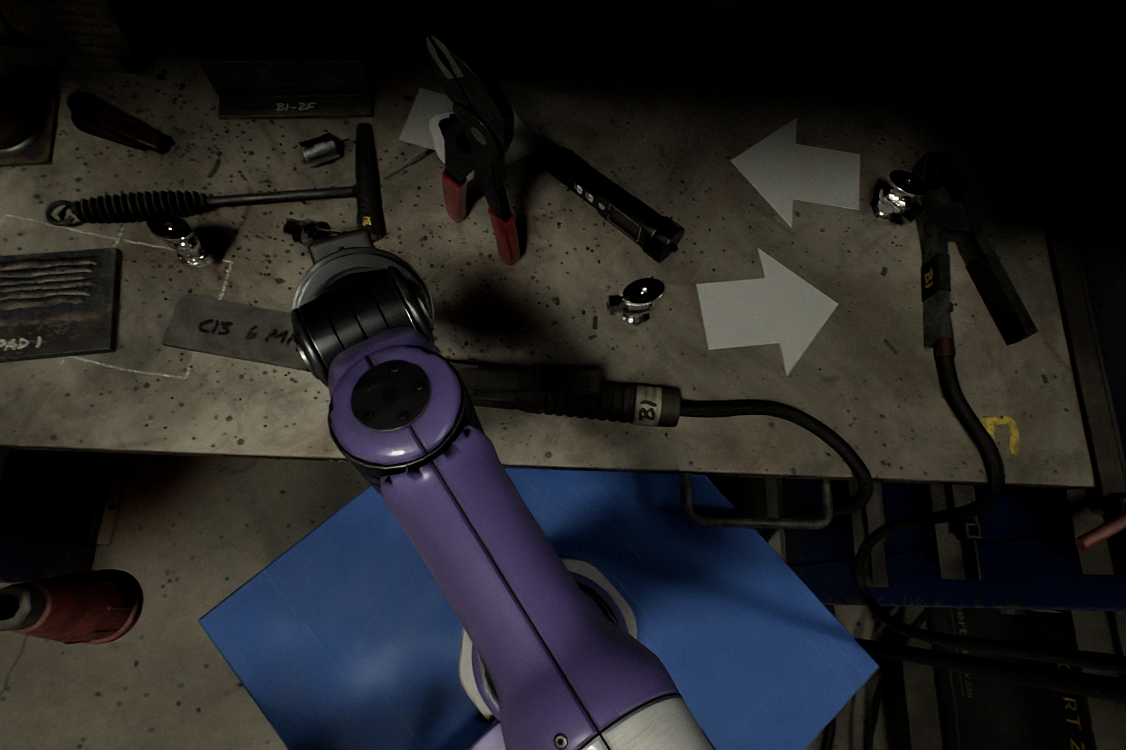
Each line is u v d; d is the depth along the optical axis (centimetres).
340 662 60.5
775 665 63.0
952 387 65.7
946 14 82.6
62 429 60.5
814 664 63.3
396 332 26.7
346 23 75.8
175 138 70.0
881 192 68.6
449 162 60.0
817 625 64.4
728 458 64.2
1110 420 66.9
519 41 76.8
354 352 26.1
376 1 77.0
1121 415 66.4
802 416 64.1
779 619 64.3
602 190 67.9
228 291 65.5
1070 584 71.1
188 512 145.6
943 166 72.4
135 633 138.0
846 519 122.1
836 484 126.7
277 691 59.4
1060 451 66.8
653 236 66.6
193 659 137.3
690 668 62.4
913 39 81.1
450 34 45.8
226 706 135.3
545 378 58.4
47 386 61.5
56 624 64.7
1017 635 109.0
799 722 61.7
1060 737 99.4
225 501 146.8
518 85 75.0
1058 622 92.2
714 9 75.4
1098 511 66.0
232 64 66.9
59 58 70.3
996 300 69.5
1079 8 74.1
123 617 73.3
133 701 134.3
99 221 65.2
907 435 66.2
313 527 146.6
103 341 62.1
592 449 63.5
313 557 62.9
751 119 75.9
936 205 70.7
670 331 67.6
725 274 69.9
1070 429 67.6
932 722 129.3
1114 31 69.4
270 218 68.1
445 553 23.0
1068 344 70.4
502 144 50.4
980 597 84.9
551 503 66.0
